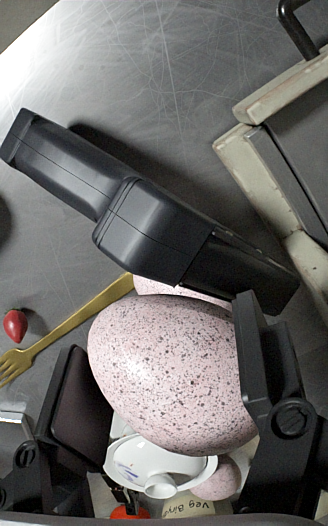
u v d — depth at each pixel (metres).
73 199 0.176
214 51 0.215
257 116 0.170
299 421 0.070
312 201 0.218
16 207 0.259
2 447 0.364
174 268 0.150
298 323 0.308
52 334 0.304
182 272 0.154
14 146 0.186
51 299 0.294
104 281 0.287
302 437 0.067
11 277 0.284
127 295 0.293
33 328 0.306
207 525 0.050
